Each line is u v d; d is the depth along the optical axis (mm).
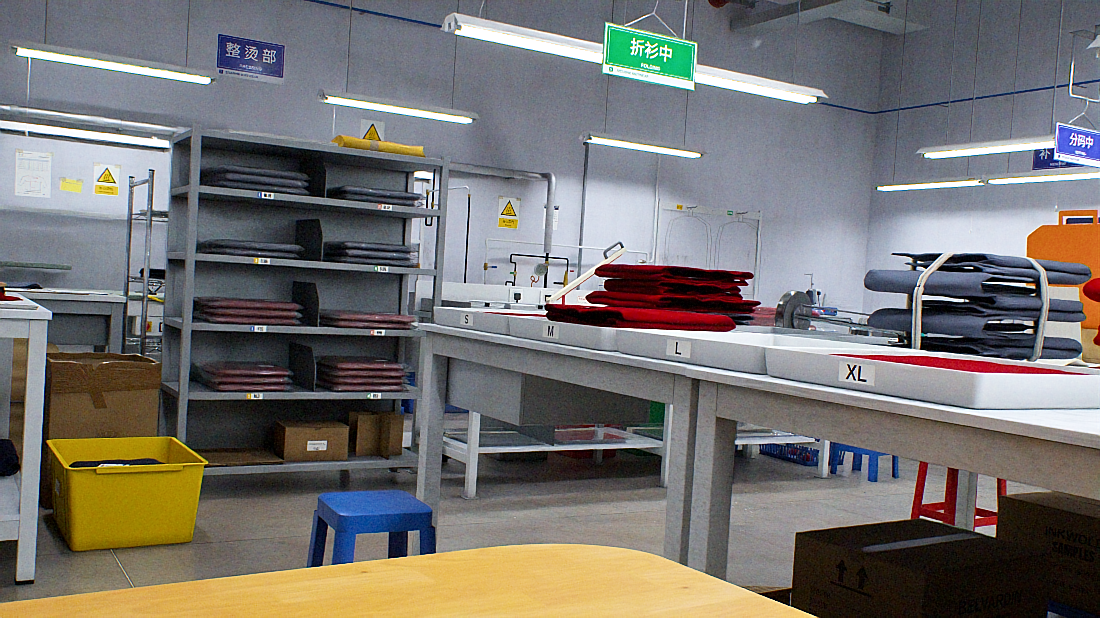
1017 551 2745
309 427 4762
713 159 9851
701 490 1788
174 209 4725
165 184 7313
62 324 4710
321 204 4666
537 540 4127
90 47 7018
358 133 8021
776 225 10314
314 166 4837
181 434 4396
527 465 5812
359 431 4980
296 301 4995
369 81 8043
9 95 6787
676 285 3225
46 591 3141
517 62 8703
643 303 2854
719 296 2943
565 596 1092
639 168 9413
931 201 10305
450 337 2720
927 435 1390
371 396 4829
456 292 5499
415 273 4908
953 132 10117
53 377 4125
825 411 1548
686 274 3068
